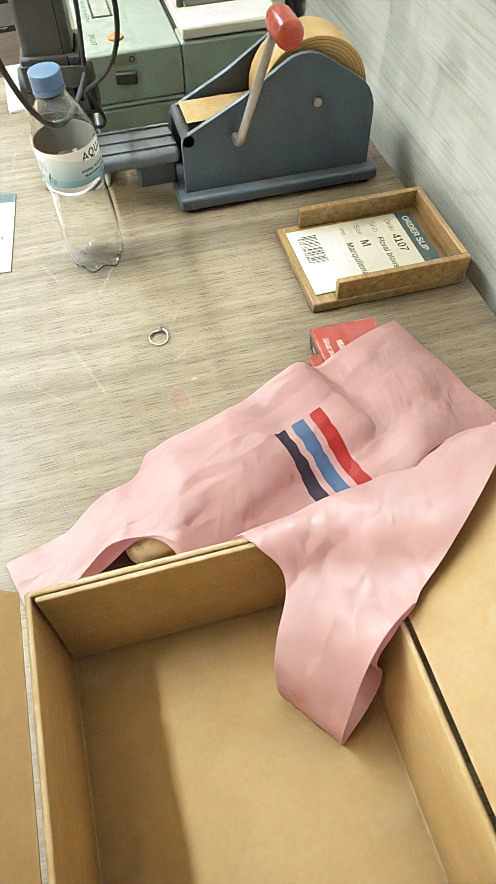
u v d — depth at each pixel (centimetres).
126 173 85.0
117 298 71.4
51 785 34.4
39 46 69.1
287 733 45.4
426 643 37.2
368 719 45.8
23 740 34.5
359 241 74.2
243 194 79.5
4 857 30.6
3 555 53.9
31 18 66.9
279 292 71.6
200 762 44.4
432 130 77.0
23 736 34.6
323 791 43.3
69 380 64.8
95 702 46.8
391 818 42.3
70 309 70.6
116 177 84.5
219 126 73.5
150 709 46.4
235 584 45.0
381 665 44.1
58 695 40.9
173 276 73.3
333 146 79.2
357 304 70.3
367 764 44.2
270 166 79.1
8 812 31.9
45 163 62.8
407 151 84.0
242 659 48.3
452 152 73.9
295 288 71.9
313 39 70.1
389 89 85.0
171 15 83.2
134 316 69.8
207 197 78.6
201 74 83.5
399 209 77.7
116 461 59.1
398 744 44.5
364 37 88.5
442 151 75.9
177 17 80.6
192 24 79.3
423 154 80.3
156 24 83.0
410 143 82.8
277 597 48.8
